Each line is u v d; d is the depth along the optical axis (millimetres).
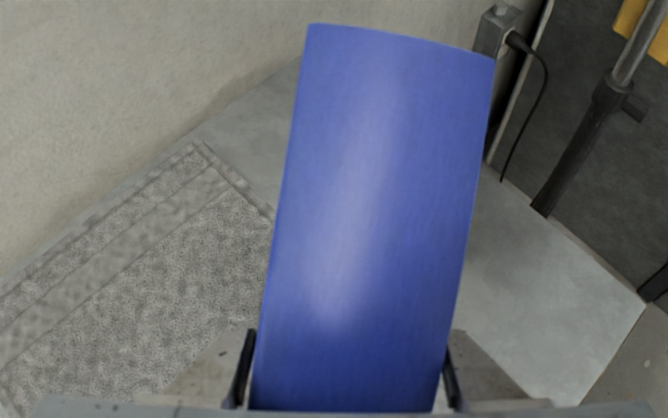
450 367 155
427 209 147
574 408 111
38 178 465
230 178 503
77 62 420
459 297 452
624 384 1162
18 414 394
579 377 416
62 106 437
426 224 148
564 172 753
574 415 109
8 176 437
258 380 151
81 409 113
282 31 590
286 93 559
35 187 469
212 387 144
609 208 1203
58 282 451
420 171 146
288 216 148
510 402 132
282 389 149
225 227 478
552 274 462
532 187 1376
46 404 114
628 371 1177
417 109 145
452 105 146
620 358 1194
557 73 1090
